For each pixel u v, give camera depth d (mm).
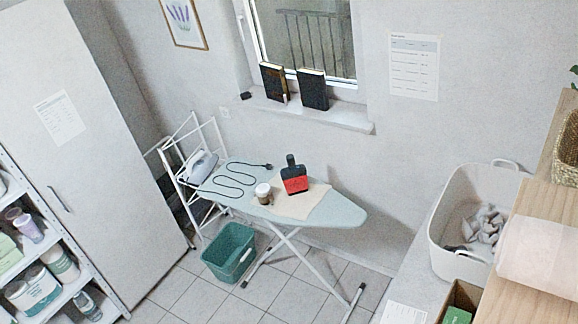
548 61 1437
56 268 2364
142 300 2920
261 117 2473
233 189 2301
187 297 2875
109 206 2455
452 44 1582
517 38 1445
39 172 2073
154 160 3294
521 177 1727
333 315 2590
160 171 3371
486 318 532
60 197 2193
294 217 2061
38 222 2365
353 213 2019
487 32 1487
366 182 2324
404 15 1614
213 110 2695
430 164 1998
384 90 1879
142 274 2793
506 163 1771
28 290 2242
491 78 1581
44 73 1983
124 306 2760
